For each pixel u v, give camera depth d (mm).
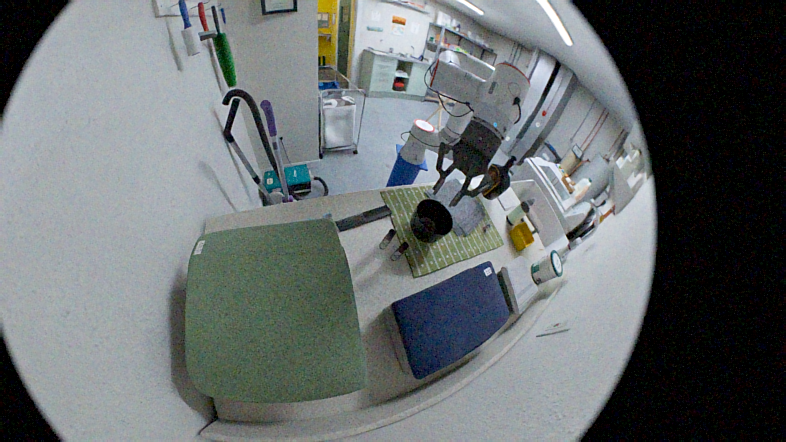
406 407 238
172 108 373
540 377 92
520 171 910
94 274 137
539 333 202
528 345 204
